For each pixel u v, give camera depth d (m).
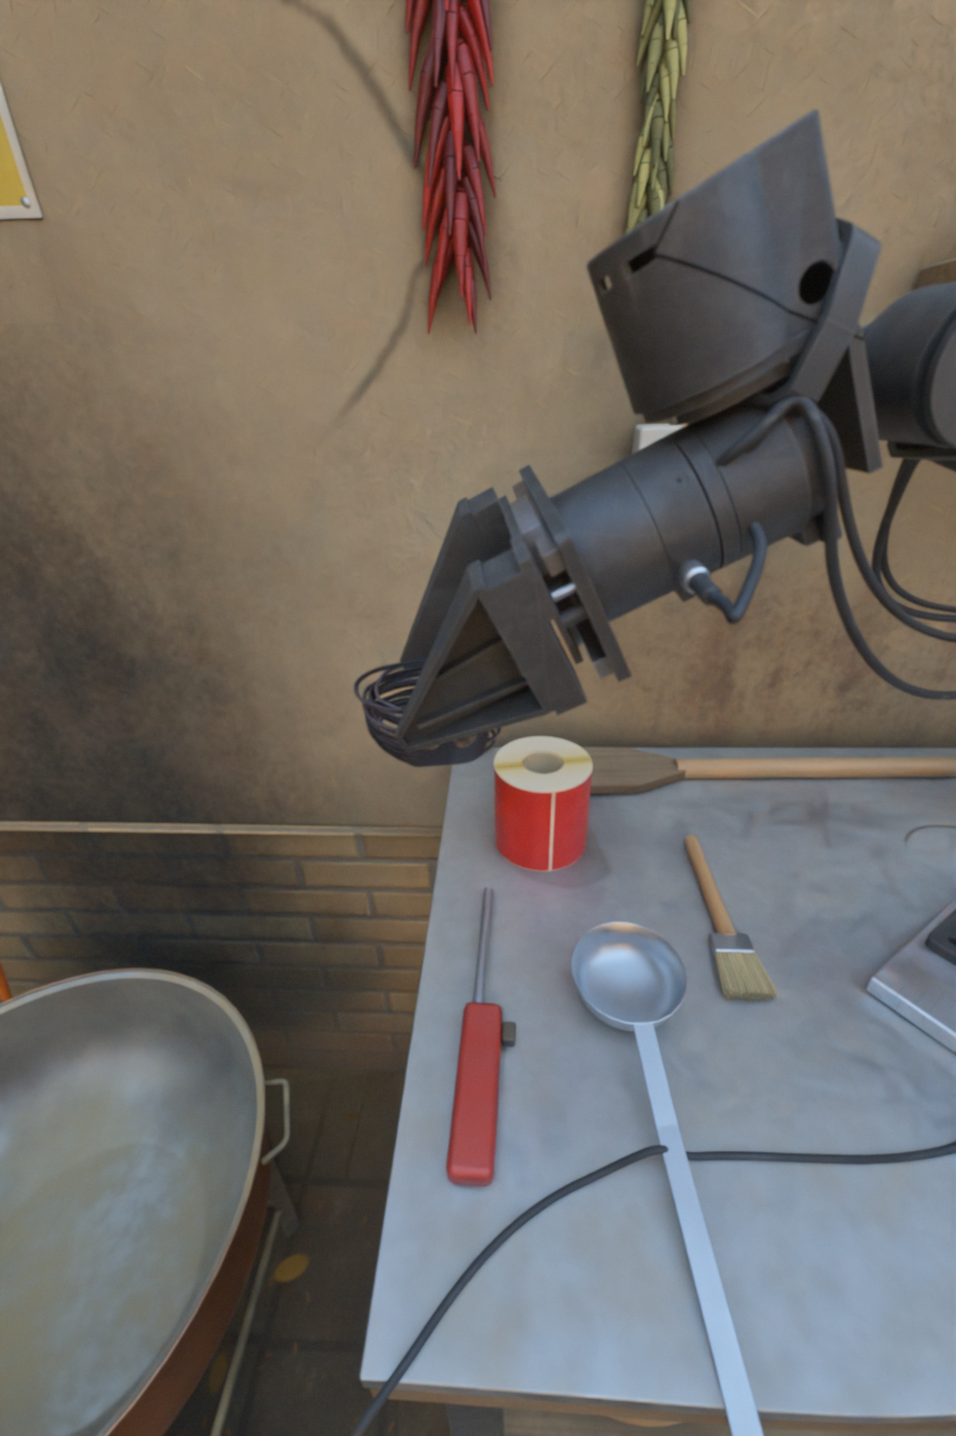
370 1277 0.977
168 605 0.757
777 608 0.714
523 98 0.509
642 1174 0.378
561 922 0.554
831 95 0.499
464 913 0.568
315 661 0.785
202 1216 0.807
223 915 1.046
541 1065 0.439
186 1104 0.898
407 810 0.902
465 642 0.252
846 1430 0.305
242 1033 0.790
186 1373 0.574
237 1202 0.787
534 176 0.533
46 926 1.088
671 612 0.724
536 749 0.625
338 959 1.088
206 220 0.562
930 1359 0.306
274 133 0.529
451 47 0.476
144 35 0.505
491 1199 0.369
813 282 0.217
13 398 0.648
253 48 0.505
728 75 0.496
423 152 0.529
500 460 0.649
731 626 0.728
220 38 0.503
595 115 0.512
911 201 0.528
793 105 0.503
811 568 0.688
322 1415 0.853
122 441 0.663
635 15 0.483
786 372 0.217
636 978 0.494
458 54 0.482
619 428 0.627
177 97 0.523
